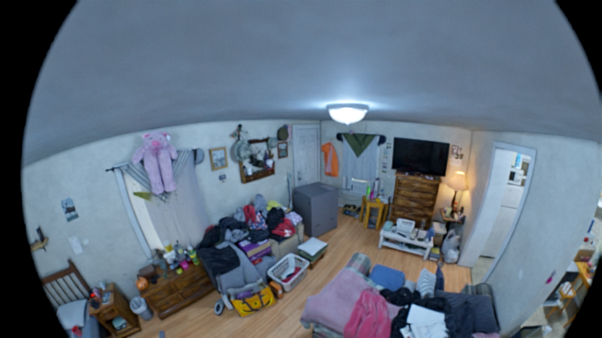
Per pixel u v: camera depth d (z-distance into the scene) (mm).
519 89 198
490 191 1563
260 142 2794
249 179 2601
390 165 3447
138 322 809
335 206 3322
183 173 1715
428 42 191
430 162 2718
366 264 1686
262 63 334
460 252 2056
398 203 3069
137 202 1300
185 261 1514
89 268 571
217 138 2147
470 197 2178
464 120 1197
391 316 969
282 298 1837
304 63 357
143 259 1294
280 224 2312
